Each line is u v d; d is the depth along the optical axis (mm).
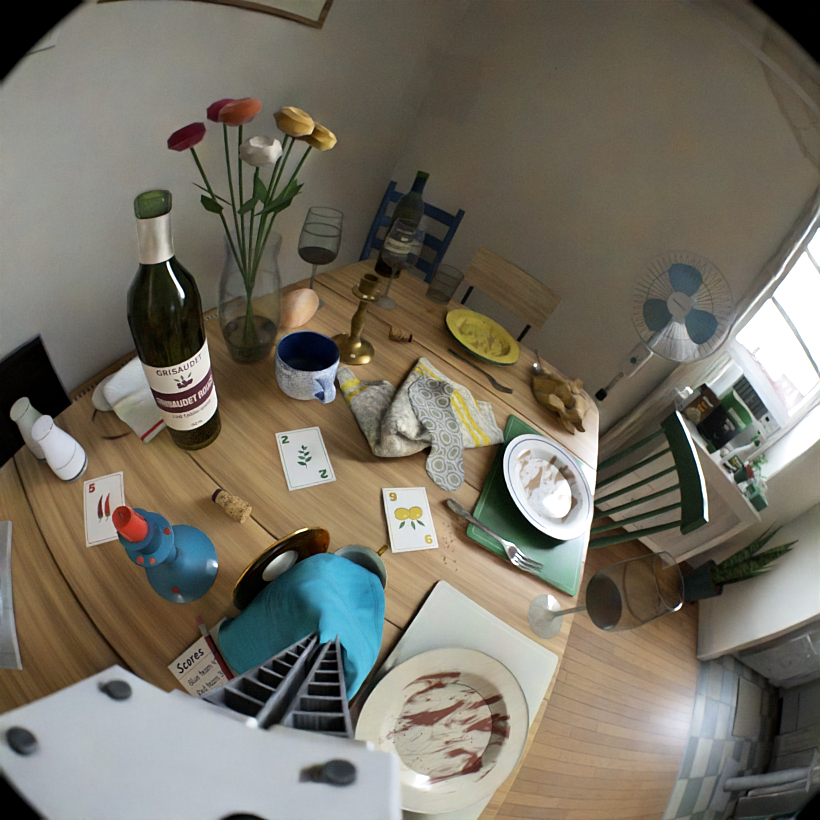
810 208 312
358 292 447
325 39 408
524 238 1173
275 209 295
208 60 264
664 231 845
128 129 264
